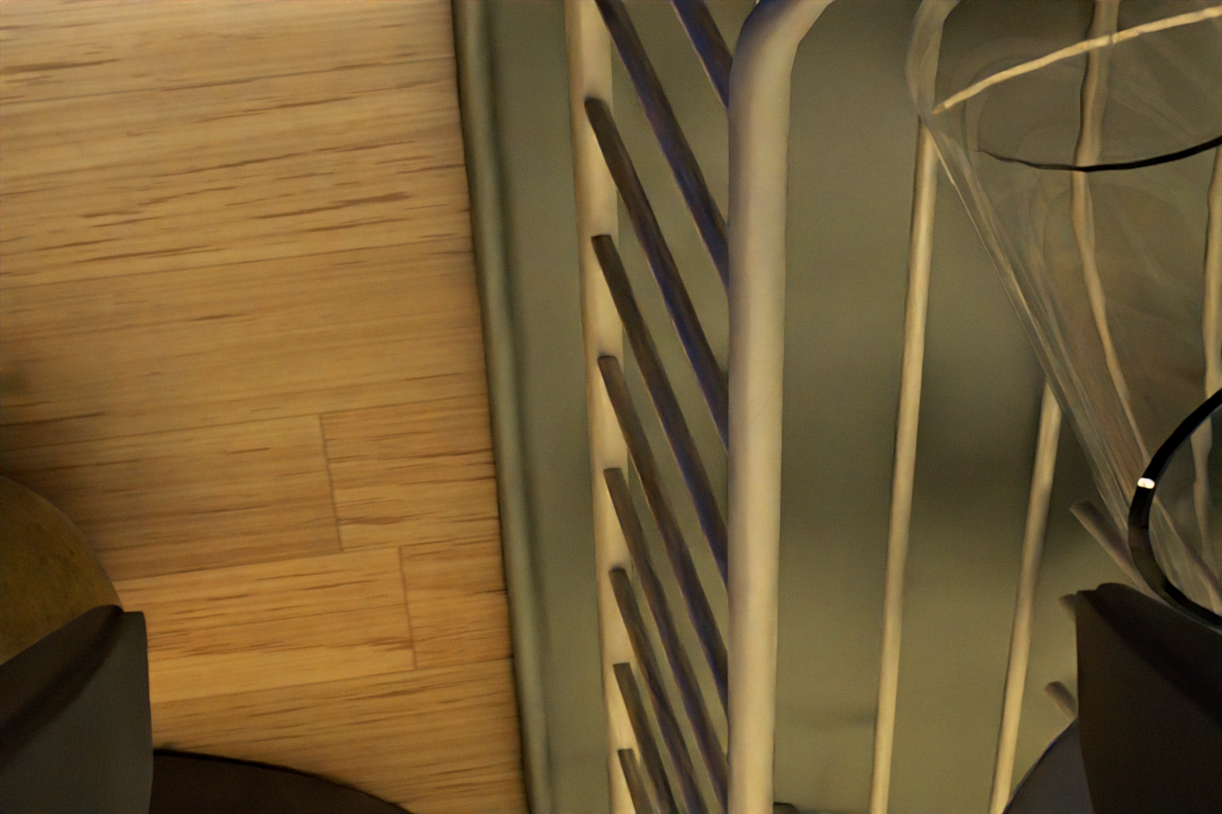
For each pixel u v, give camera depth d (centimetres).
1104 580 49.0
